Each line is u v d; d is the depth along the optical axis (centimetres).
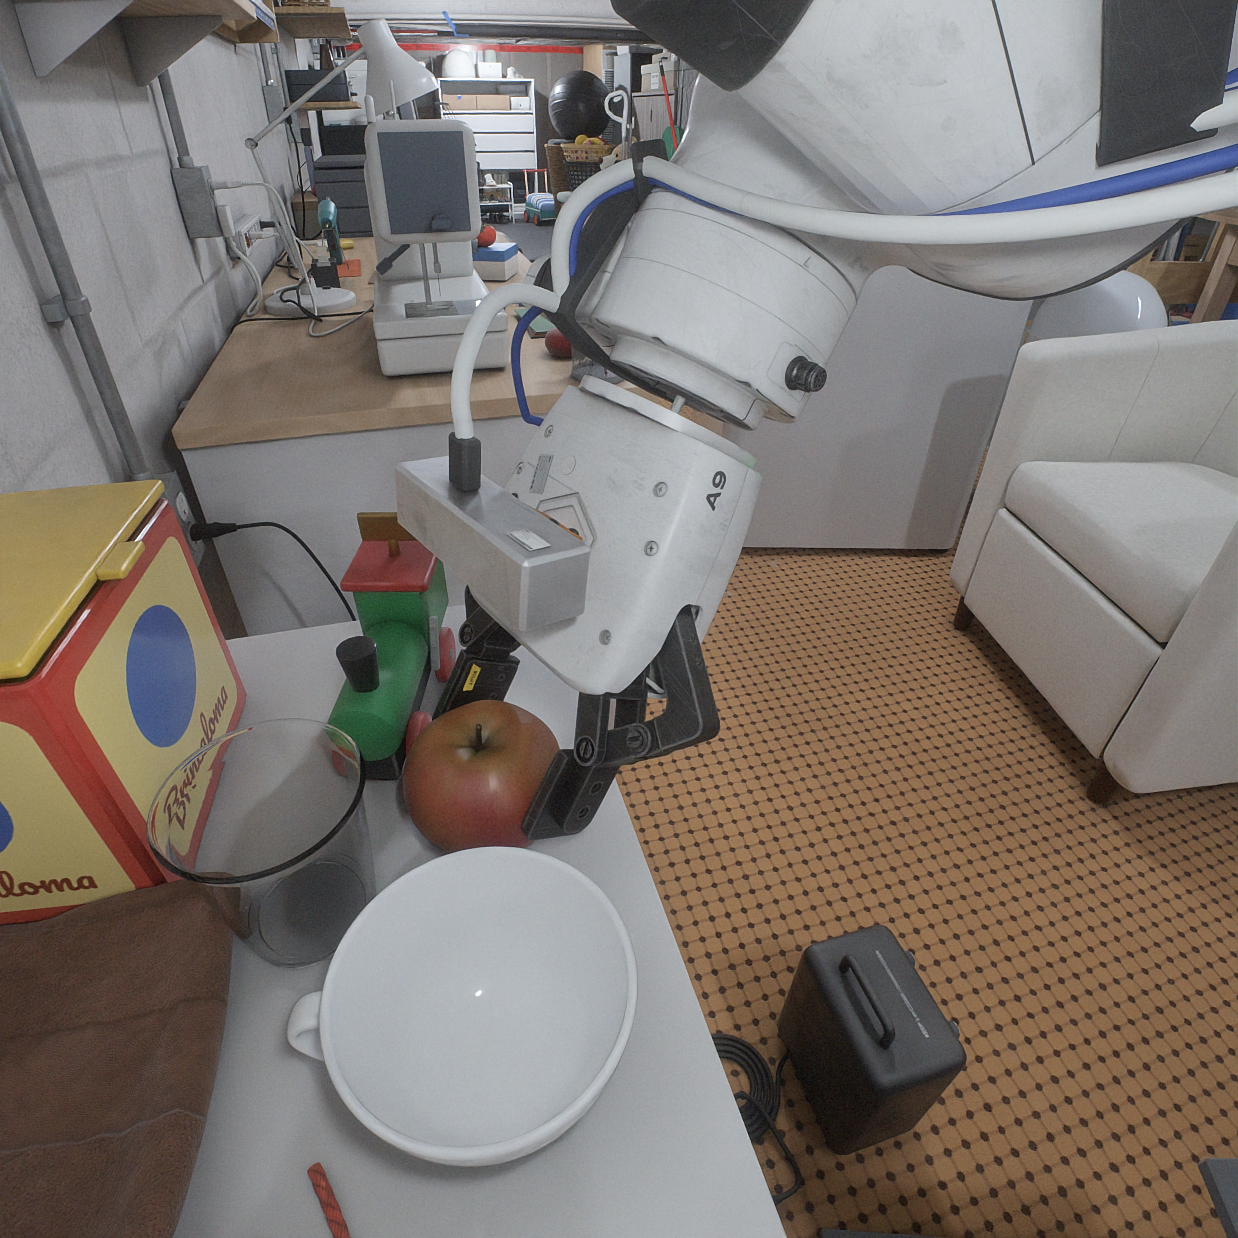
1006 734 145.2
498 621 28.5
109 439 72.8
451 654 40.4
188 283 108.3
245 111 174.7
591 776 26.8
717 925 110.7
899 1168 84.0
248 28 169.9
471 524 22.1
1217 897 114.0
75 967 26.0
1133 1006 99.7
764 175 21.4
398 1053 23.2
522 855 24.7
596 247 24.4
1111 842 123.3
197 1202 21.0
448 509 23.0
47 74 64.6
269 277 157.0
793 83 14.5
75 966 26.0
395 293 106.0
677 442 23.7
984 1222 79.2
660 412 23.6
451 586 106.7
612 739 26.1
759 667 161.9
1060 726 147.2
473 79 708.3
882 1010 74.0
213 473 87.3
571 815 27.2
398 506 26.3
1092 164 15.0
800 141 16.8
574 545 21.3
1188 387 139.6
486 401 90.8
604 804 34.1
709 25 13.4
